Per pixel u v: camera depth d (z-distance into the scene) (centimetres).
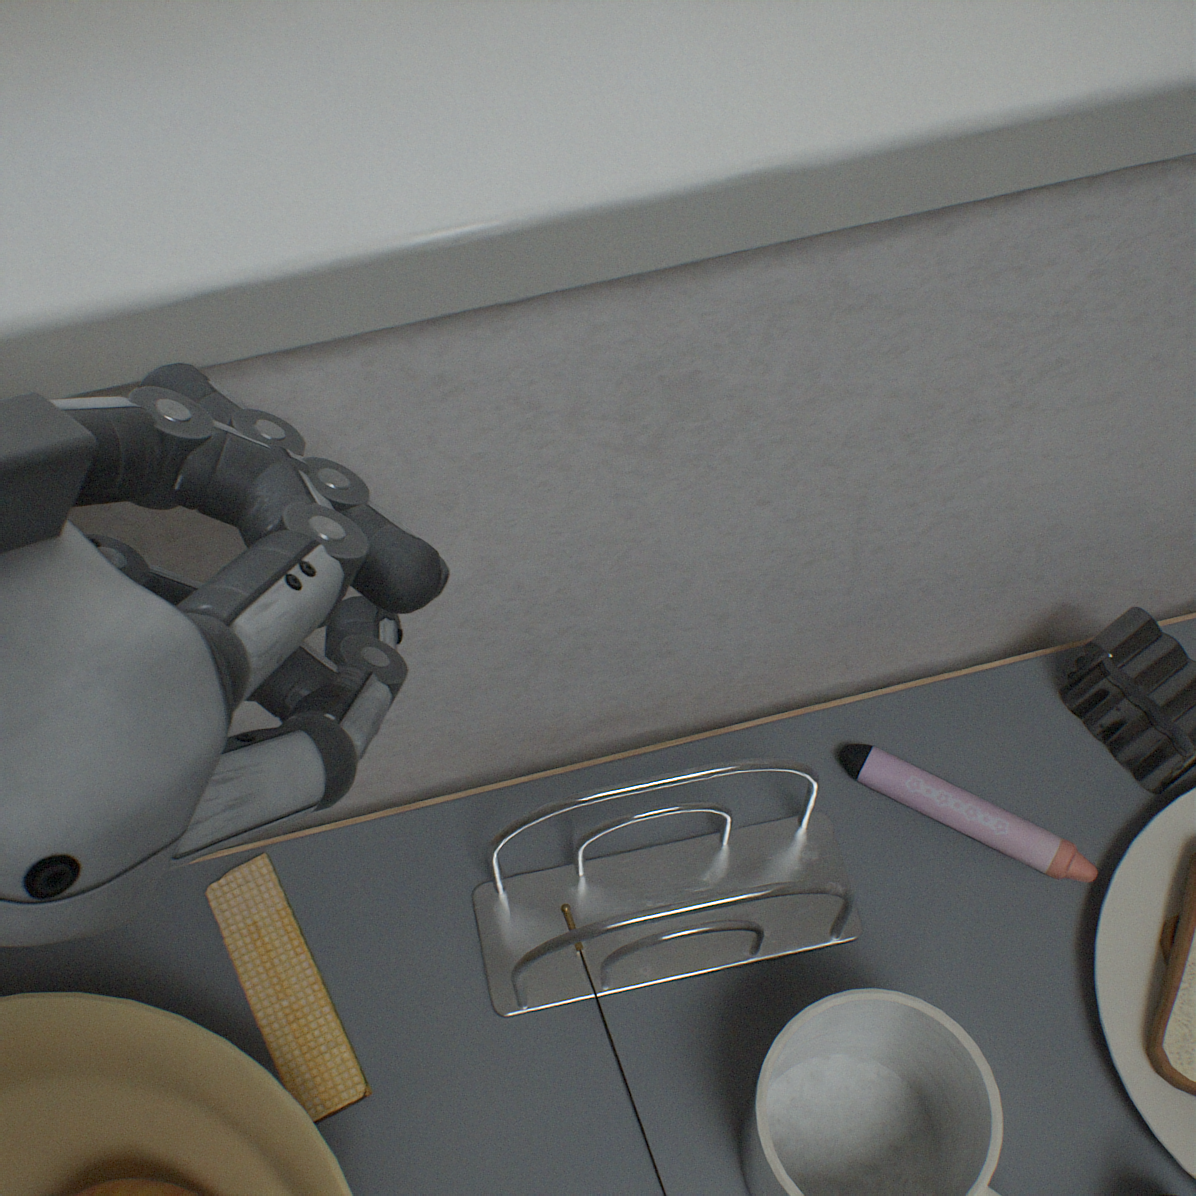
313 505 32.0
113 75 39.9
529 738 70.9
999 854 67.5
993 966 65.5
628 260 40.1
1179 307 52.4
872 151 38.9
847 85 39.5
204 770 26.0
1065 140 40.3
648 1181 62.2
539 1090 63.7
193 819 29.3
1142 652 65.0
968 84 39.4
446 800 69.0
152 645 25.2
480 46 40.2
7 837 23.7
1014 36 40.1
